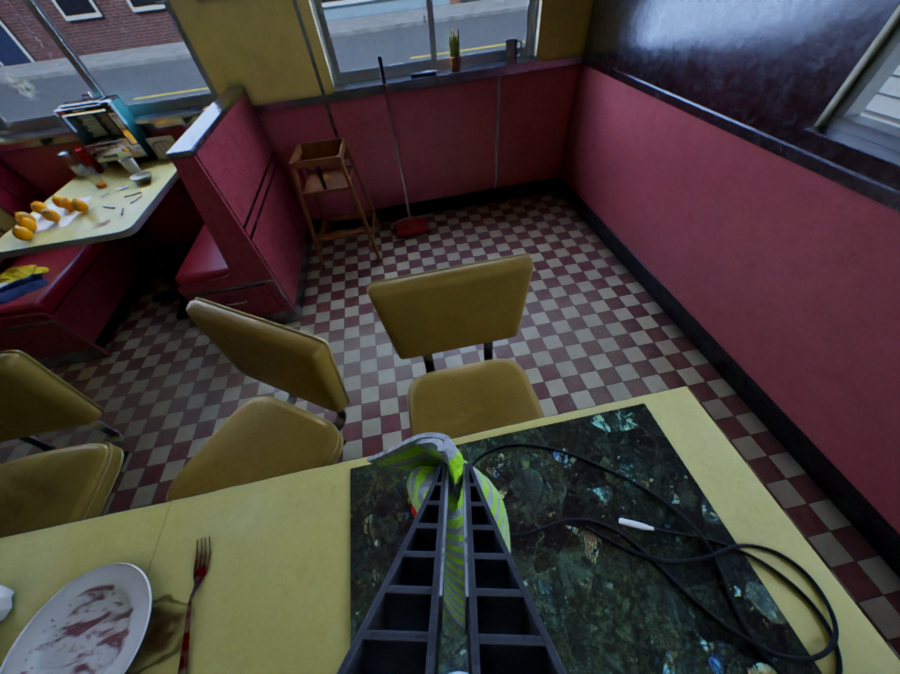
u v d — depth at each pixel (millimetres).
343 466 570
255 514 532
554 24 2082
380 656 93
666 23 1573
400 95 2210
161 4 1736
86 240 1575
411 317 854
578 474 528
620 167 2095
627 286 2125
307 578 471
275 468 863
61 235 1598
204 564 491
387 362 1890
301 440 910
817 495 1299
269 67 1978
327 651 420
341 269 2486
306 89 2090
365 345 1985
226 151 1641
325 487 550
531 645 91
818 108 1089
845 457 1212
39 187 2213
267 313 2052
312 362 700
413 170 2600
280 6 1798
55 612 455
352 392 1780
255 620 446
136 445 1681
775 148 1226
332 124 2260
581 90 2333
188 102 2074
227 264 1763
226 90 1953
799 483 1331
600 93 2141
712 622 406
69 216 1724
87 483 886
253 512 534
